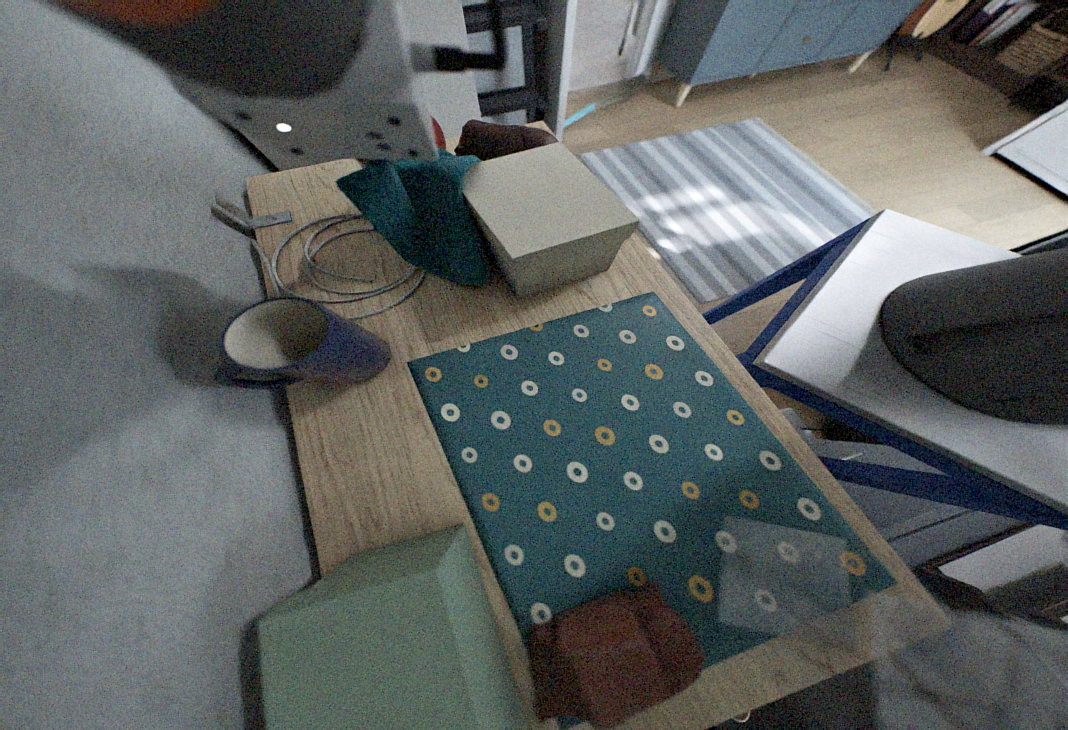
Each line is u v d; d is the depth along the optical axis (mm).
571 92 1885
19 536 119
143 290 209
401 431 256
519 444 250
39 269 163
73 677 116
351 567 196
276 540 215
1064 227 1441
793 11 1456
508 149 325
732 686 193
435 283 312
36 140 191
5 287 148
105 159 229
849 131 1721
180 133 324
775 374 297
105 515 144
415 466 245
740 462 244
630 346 283
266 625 149
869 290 317
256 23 69
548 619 207
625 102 1844
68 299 169
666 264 1383
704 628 204
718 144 1682
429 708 137
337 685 140
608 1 2327
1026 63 1739
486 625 190
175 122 324
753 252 1397
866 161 1626
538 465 244
